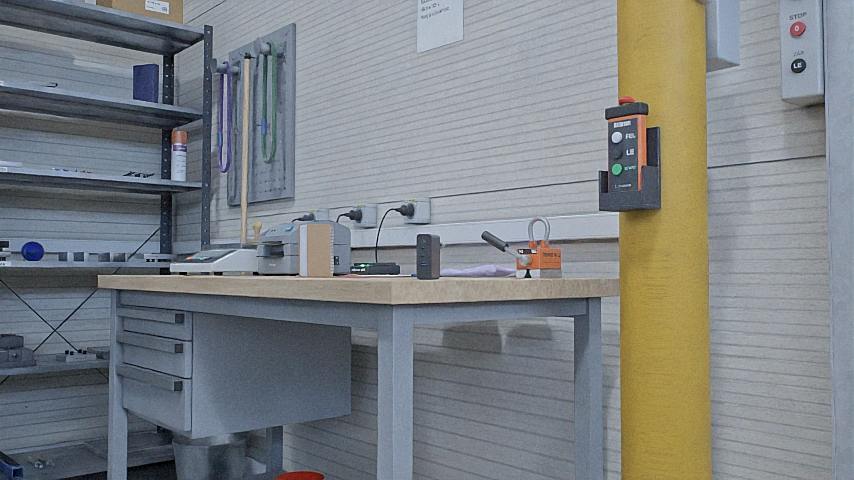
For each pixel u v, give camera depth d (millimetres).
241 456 2929
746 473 1555
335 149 2724
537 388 1981
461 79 2233
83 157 3493
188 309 1981
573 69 1921
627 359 1312
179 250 3633
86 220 3494
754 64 1567
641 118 1252
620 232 1344
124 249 3564
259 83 3126
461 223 2158
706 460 1275
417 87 2386
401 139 2440
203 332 2044
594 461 1669
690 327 1266
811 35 1394
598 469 1678
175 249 3669
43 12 3093
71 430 3424
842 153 1362
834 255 1367
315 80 2836
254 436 3110
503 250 1708
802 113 1490
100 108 3230
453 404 2219
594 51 1874
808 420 1465
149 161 3696
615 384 1800
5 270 3267
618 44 1362
